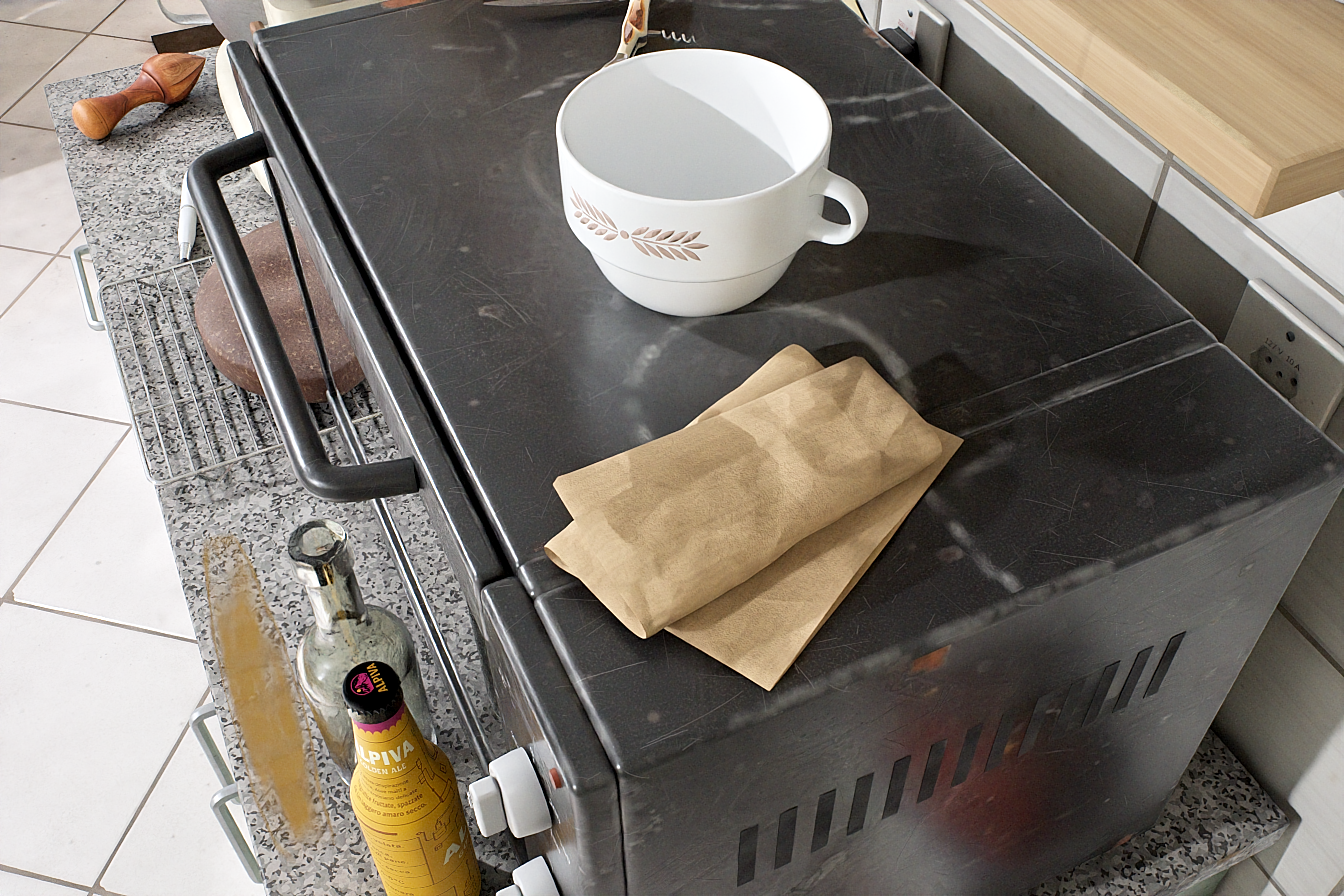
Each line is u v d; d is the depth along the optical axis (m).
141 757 1.839
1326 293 0.669
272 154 0.723
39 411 2.297
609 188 0.540
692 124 0.631
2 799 1.797
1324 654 0.756
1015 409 0.568
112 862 1.734
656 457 0.513
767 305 0.614
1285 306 0.689
